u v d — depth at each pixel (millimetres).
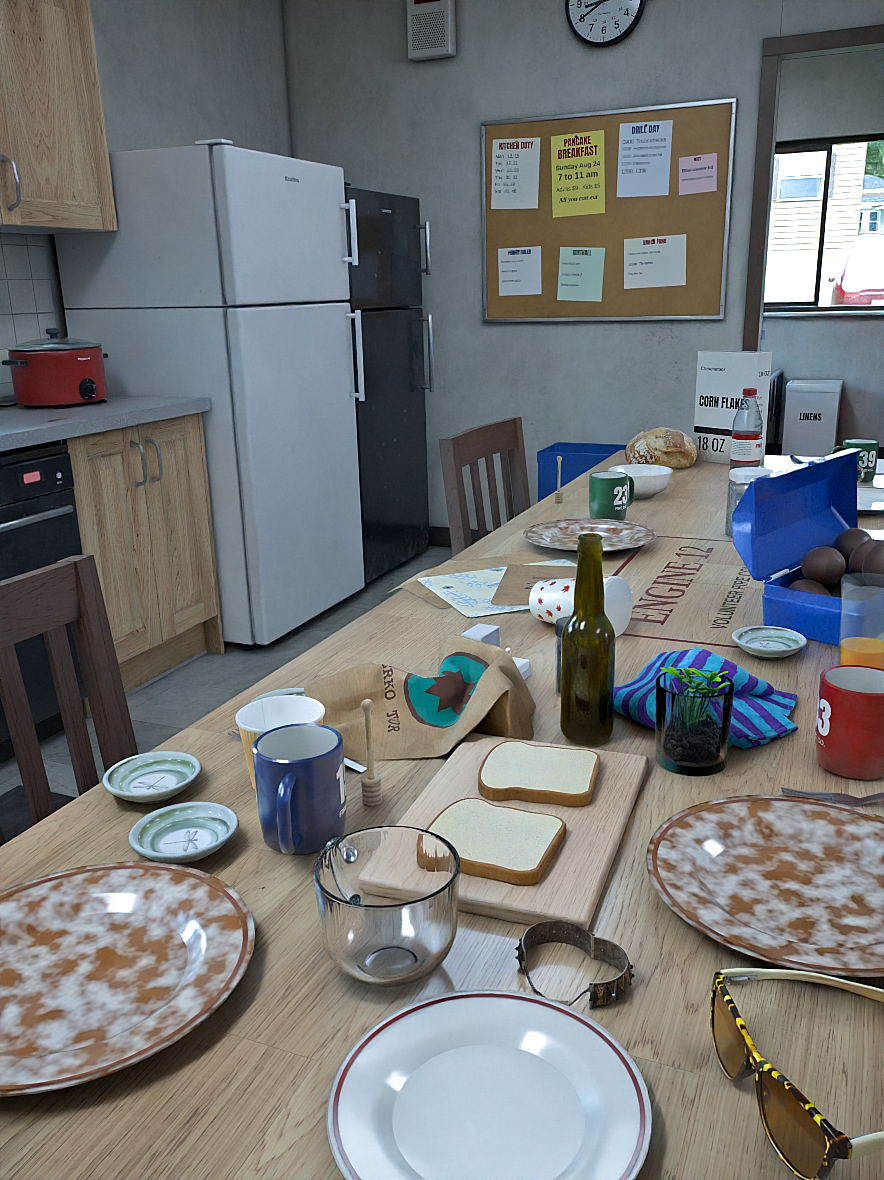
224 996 705
